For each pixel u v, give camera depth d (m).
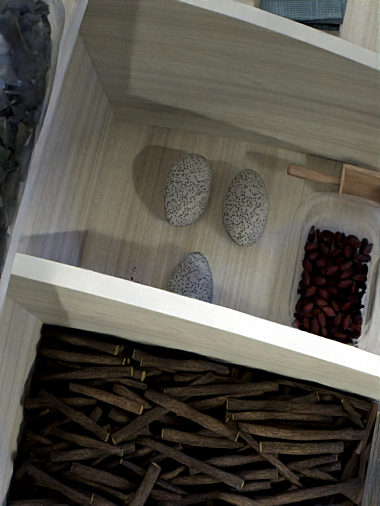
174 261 0.778
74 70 0.622
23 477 0.699
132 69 0.662
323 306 0.745
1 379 0.629
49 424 0.699
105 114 0.744
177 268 0.754
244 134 0.761
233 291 0.774
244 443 0.668
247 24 0.550
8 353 0.633
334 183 0.751
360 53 0.569
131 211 0.782
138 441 0.665
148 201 0.781
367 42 0.601
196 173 0.751
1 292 0.359
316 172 0.745
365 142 0.712
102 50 0.633
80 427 0.692
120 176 0.783
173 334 0.615
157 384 0.678
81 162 0.708
